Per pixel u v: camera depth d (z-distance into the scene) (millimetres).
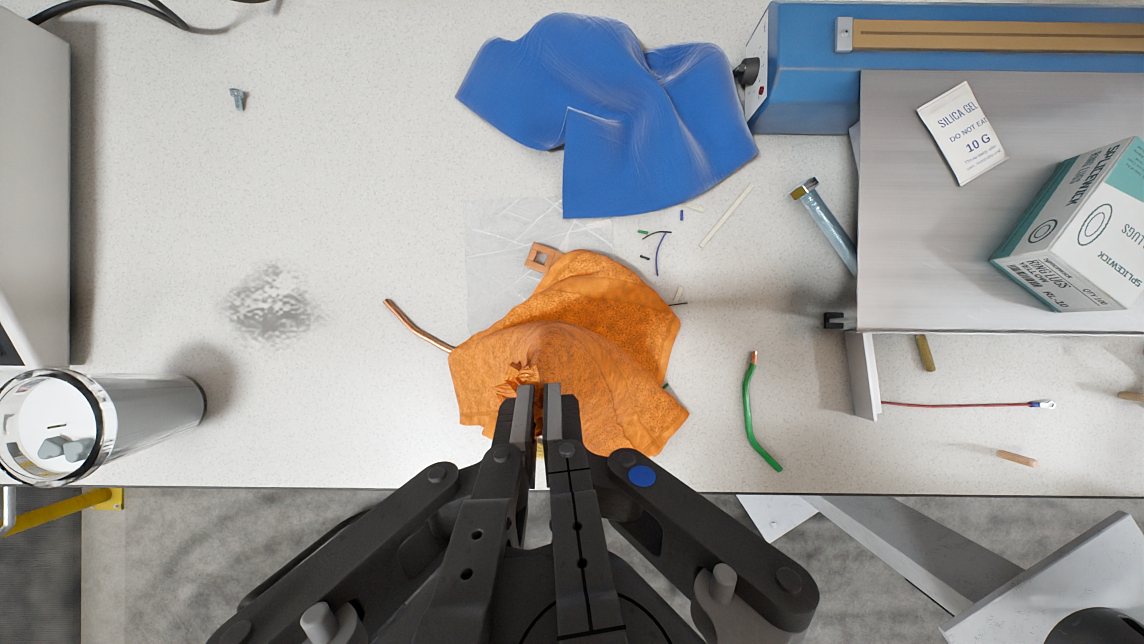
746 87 360
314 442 375
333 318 375
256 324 375
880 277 299
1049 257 264
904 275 299
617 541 1290
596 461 121
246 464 375
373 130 374
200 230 374
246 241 374
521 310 345
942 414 376
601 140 346
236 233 374
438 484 108
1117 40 297
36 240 341
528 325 249
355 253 374
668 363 376
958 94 297
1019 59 301
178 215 374
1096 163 271
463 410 350
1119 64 301
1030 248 272
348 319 375
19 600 1280
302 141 374
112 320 374
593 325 356
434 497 104
